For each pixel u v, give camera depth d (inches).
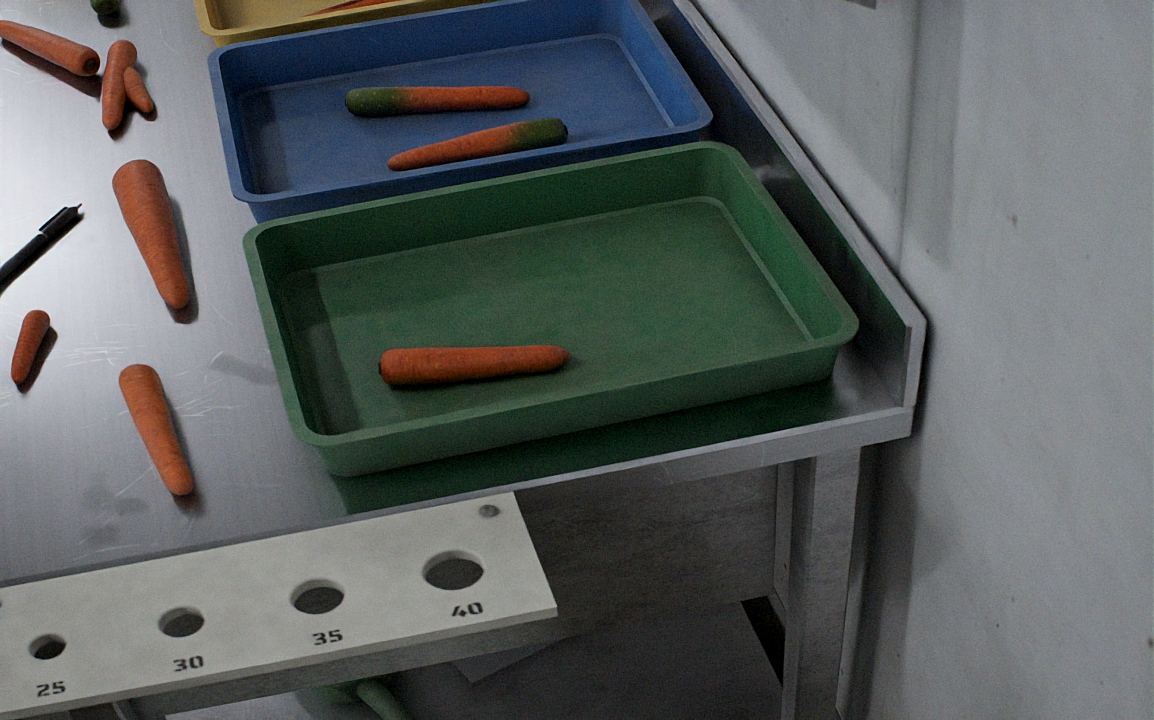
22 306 55.00
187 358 52.46
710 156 56.10
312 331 52.91
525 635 57.47
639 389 47.87
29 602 44.85
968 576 49.28
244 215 58.23
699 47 59.31
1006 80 37.64
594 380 50.44
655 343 51.59
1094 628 40.96
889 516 55.46
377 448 47.01
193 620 52.61
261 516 47.00
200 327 53.61
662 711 70.56
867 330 49.82
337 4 69.40
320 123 62.25
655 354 51.20
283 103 63.52
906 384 48.11
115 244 57.38
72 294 55.34
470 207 55.26
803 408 49.23
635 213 56.78
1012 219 39.54
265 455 48.90
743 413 49.21
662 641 73.52
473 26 64.63
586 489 48.23
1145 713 39.08
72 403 51.11
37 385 51.85
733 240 55.35
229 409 50.52
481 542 45.84
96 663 43.10
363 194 56.17
